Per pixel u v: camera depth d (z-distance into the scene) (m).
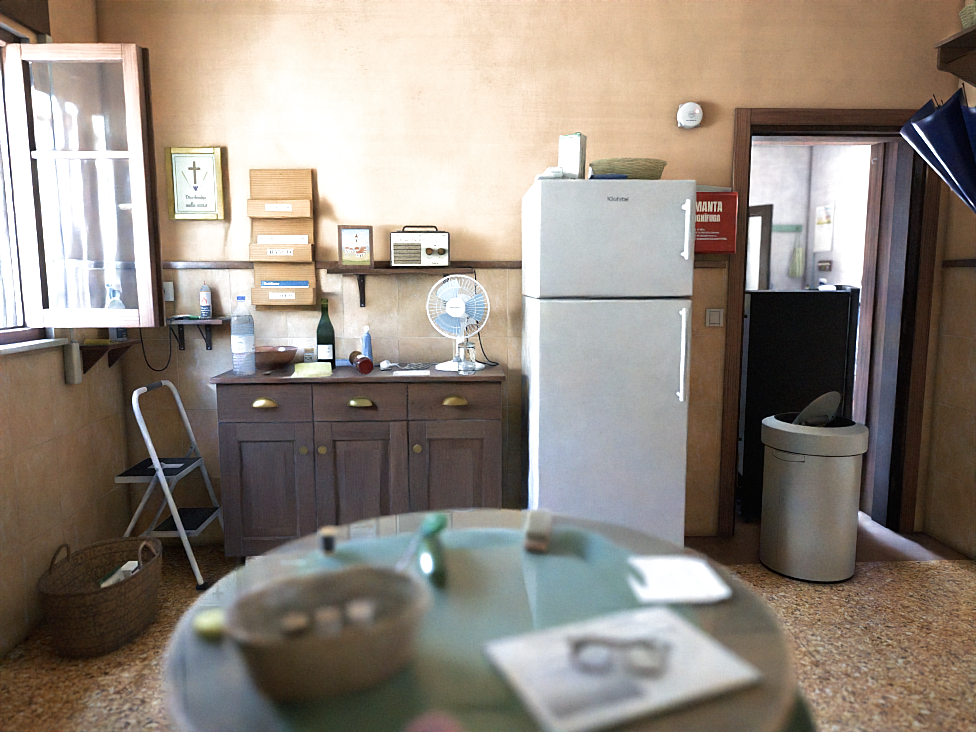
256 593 0.914
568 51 3.035
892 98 3.124
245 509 2.792
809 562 2.822
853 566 2.877
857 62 3.097
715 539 3.305
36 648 2.345
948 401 3.211
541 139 3.077
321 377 2.717
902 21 3.083
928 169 3.159
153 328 3.106
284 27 2.969
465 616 1.034
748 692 0.846
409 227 3.013
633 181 2.480
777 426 2.863
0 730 1.919
